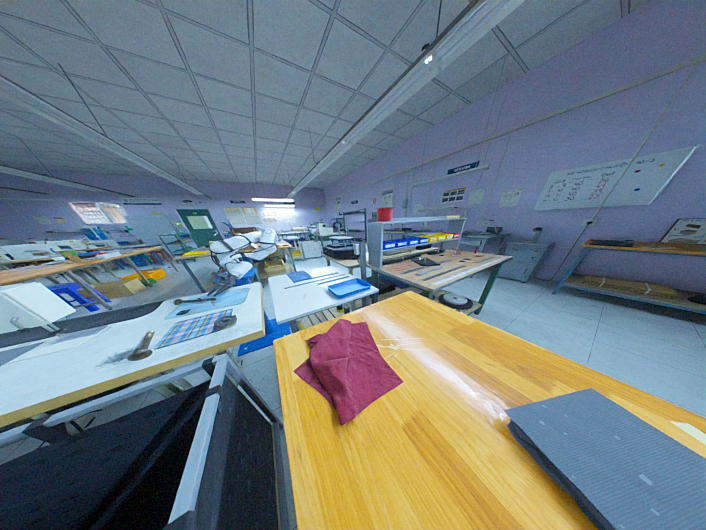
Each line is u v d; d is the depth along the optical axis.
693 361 0.947
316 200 7.528
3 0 1.089
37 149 3.007
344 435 0.257
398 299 0.687
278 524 0.442
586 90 1.558
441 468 0.219
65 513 0.386
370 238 1.027
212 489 0.279
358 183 5.083
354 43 1.444
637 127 1.418
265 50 1.471
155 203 5.045
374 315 0.578
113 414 0.801
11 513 0.327
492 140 2.217
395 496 0.199
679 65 1.215
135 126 2.465
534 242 1.986
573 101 1.631
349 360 0.372
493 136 2.177
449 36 0.869
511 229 2.340
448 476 0.212
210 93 1.917
